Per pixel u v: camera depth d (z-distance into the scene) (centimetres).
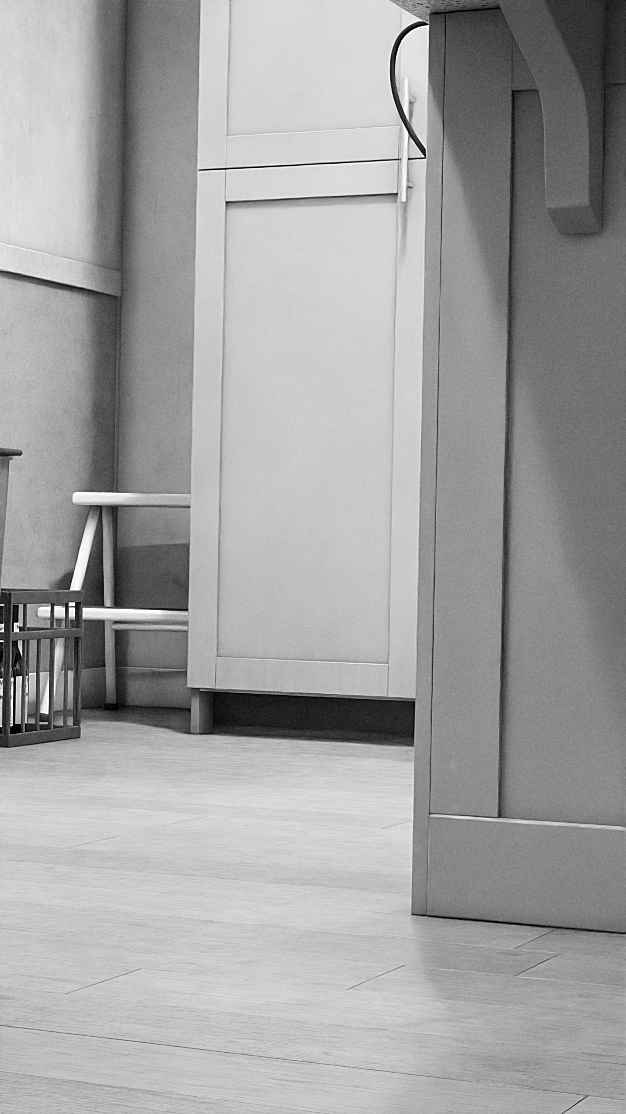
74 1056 161.3
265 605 429.6
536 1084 155.5
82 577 473.1
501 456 222.9
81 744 410.2
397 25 419.5
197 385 434.8
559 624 221.3
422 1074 157.7
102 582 506.1
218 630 433.6
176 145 506.4
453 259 225.1
